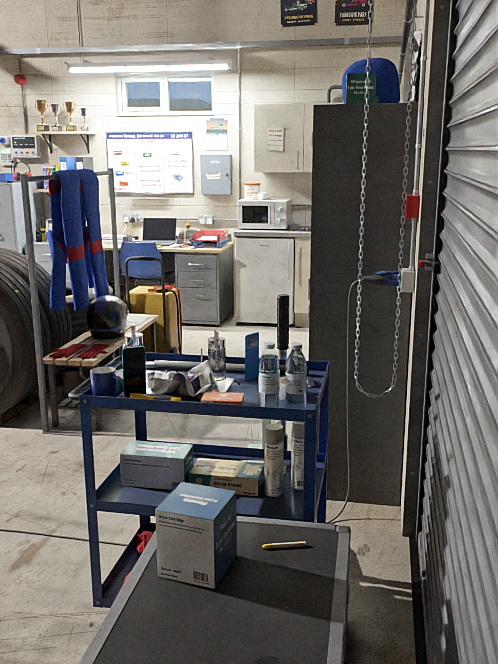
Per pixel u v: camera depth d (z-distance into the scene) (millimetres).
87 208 4454
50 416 4413
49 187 4172
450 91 2552
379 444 3221
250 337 2383
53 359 4074
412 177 2898
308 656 1431
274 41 6443
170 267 7165
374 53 6356
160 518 1652
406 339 3073
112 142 7008
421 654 2319
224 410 2096
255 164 6458
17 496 3397
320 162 2953
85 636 2420
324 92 6520
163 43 6690
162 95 6882
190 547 1643
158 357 2630
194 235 6493
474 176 1721
